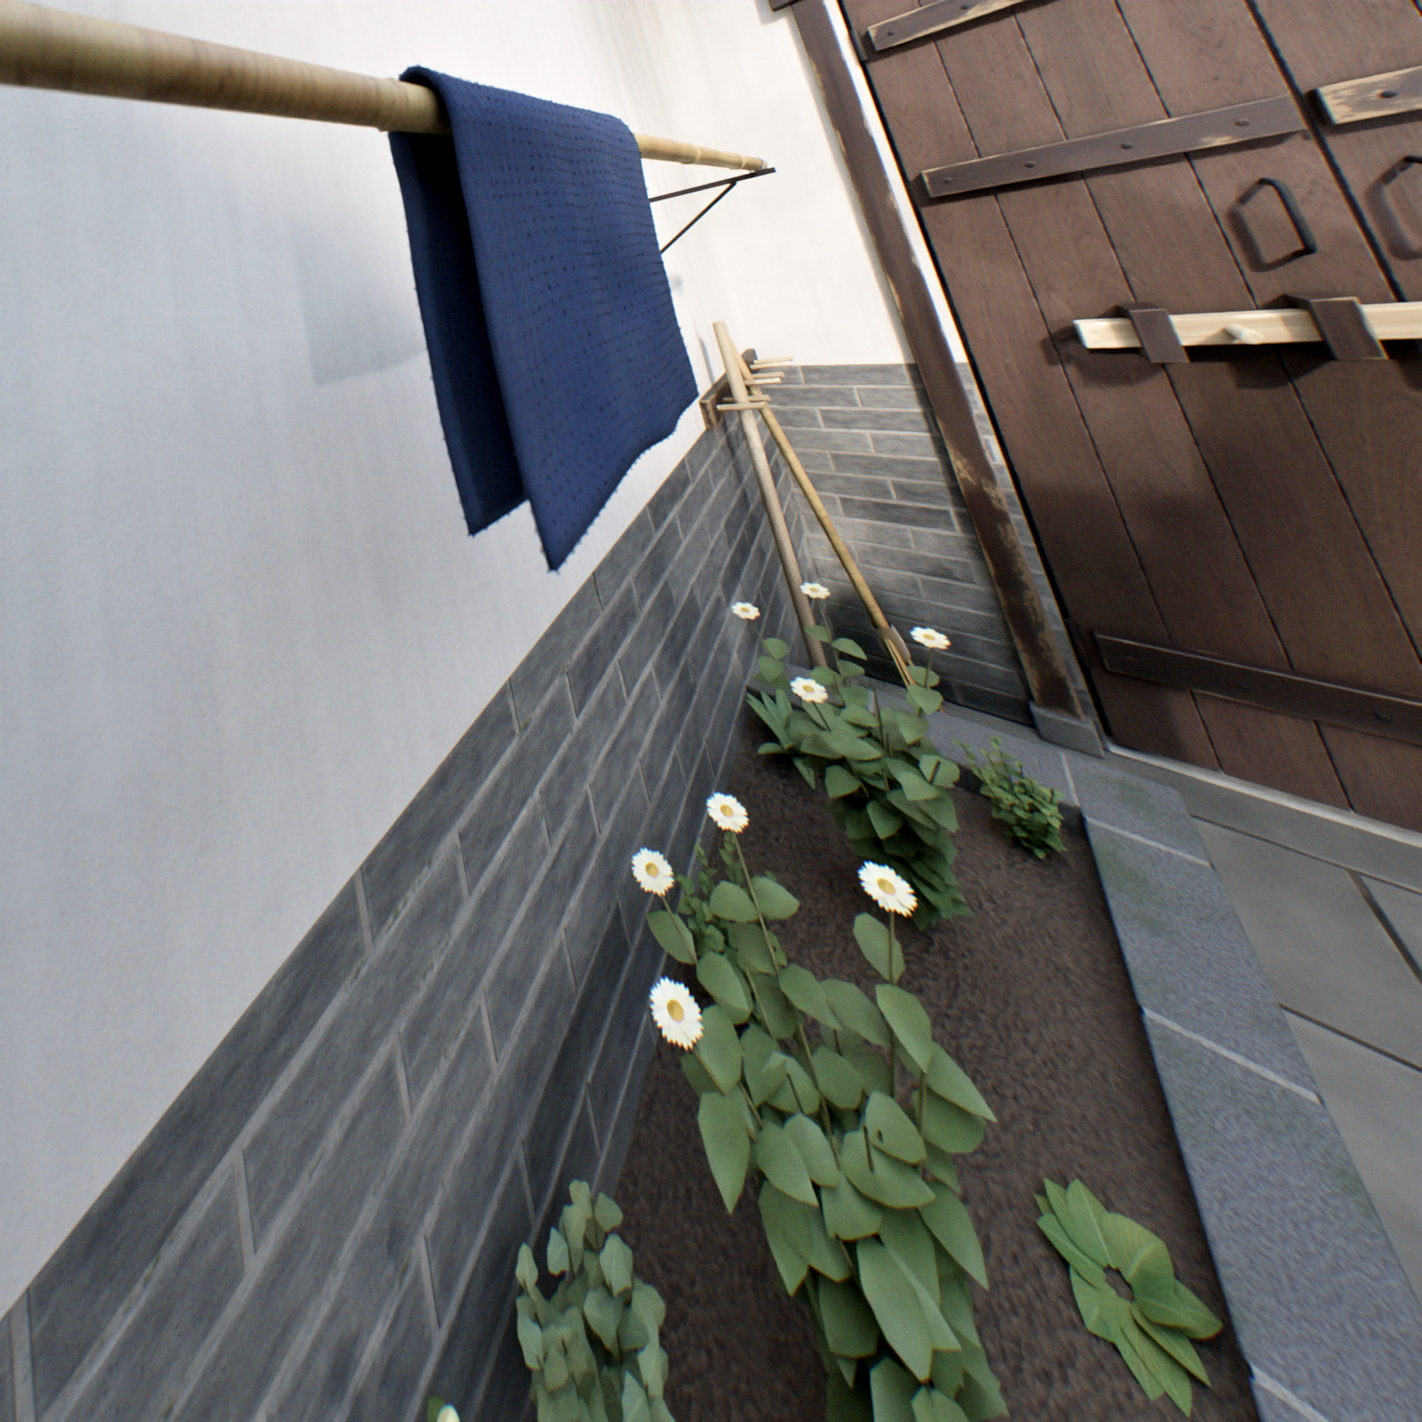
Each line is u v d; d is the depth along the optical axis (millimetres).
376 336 619
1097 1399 417
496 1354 431
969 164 1345
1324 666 1038
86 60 166
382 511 562
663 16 1895
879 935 485
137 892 350
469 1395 410
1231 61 1091
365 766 479
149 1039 336
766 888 535
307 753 447
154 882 357
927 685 720
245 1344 332
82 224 429
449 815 527
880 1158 403
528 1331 386
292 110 230
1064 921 678
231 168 540
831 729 687
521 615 670
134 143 476
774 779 916
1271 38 1059
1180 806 740
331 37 696
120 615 381
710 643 1011
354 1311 374
